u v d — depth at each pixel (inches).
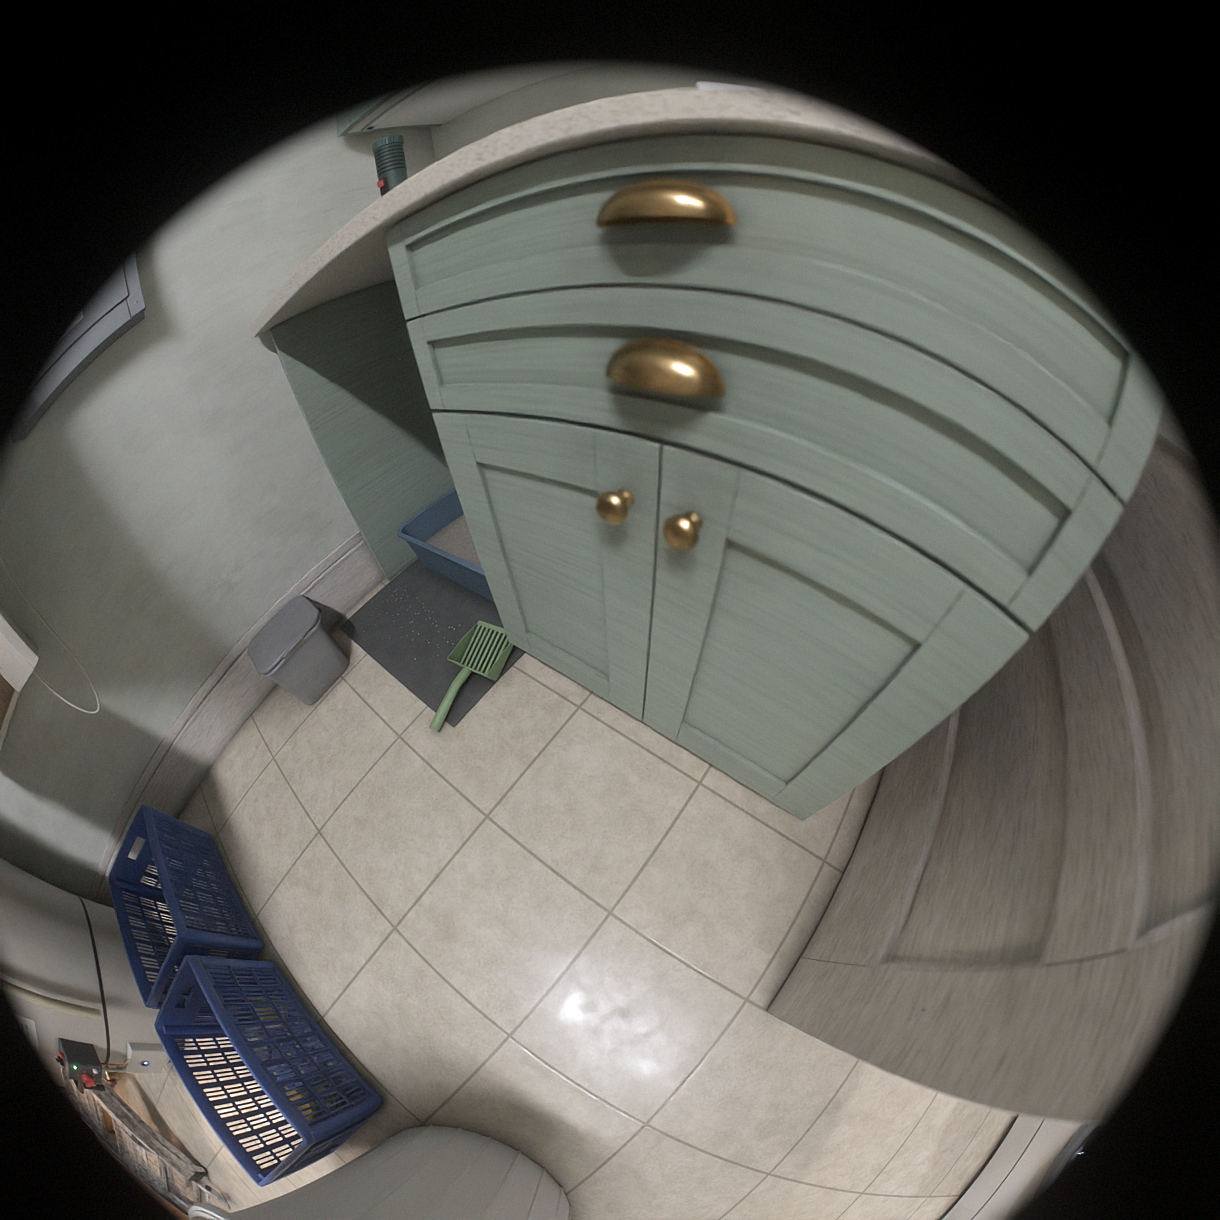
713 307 6.23
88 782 16.84
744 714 20.02
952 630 8.73
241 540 26.48
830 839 26.48
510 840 28.34
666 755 30.94
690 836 27.70
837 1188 10.77
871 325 4.36
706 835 27.64
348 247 6.25
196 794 31.08
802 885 25.08
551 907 25.81
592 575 19.30
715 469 10.56
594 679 27.56
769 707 18.25
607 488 13.84
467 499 19.82
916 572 8.51
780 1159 14.05
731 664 17.81
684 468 11.20
